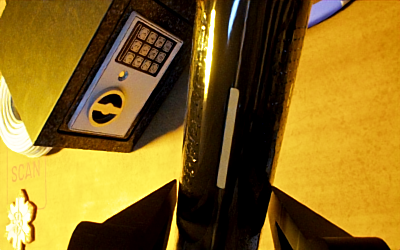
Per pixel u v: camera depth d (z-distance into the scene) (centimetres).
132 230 11.1
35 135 41.3
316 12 40.6
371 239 11.0
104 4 36.9
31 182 68.8
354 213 38.1
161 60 46.2
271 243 42.6
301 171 41.5
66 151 64.0
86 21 38.2
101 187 58.6
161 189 16.4
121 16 38.5
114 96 45.6
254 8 11.3
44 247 65.1
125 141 53.1
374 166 37.5
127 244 10.7
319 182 40.3
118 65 41.8
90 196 59.8
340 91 39.9
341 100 39.8
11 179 72.4
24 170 70.3
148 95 49.0
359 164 38.2
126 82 44.5
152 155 53.5
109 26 37.9
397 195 36.1
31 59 43.0
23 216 67.8
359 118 38.6
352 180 38.5
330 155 39.9
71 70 38.8
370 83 38.3
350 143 38.9
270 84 12.4
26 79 43.2
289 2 11.4
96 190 59.2
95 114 45.4
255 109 12.6
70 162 63.2
